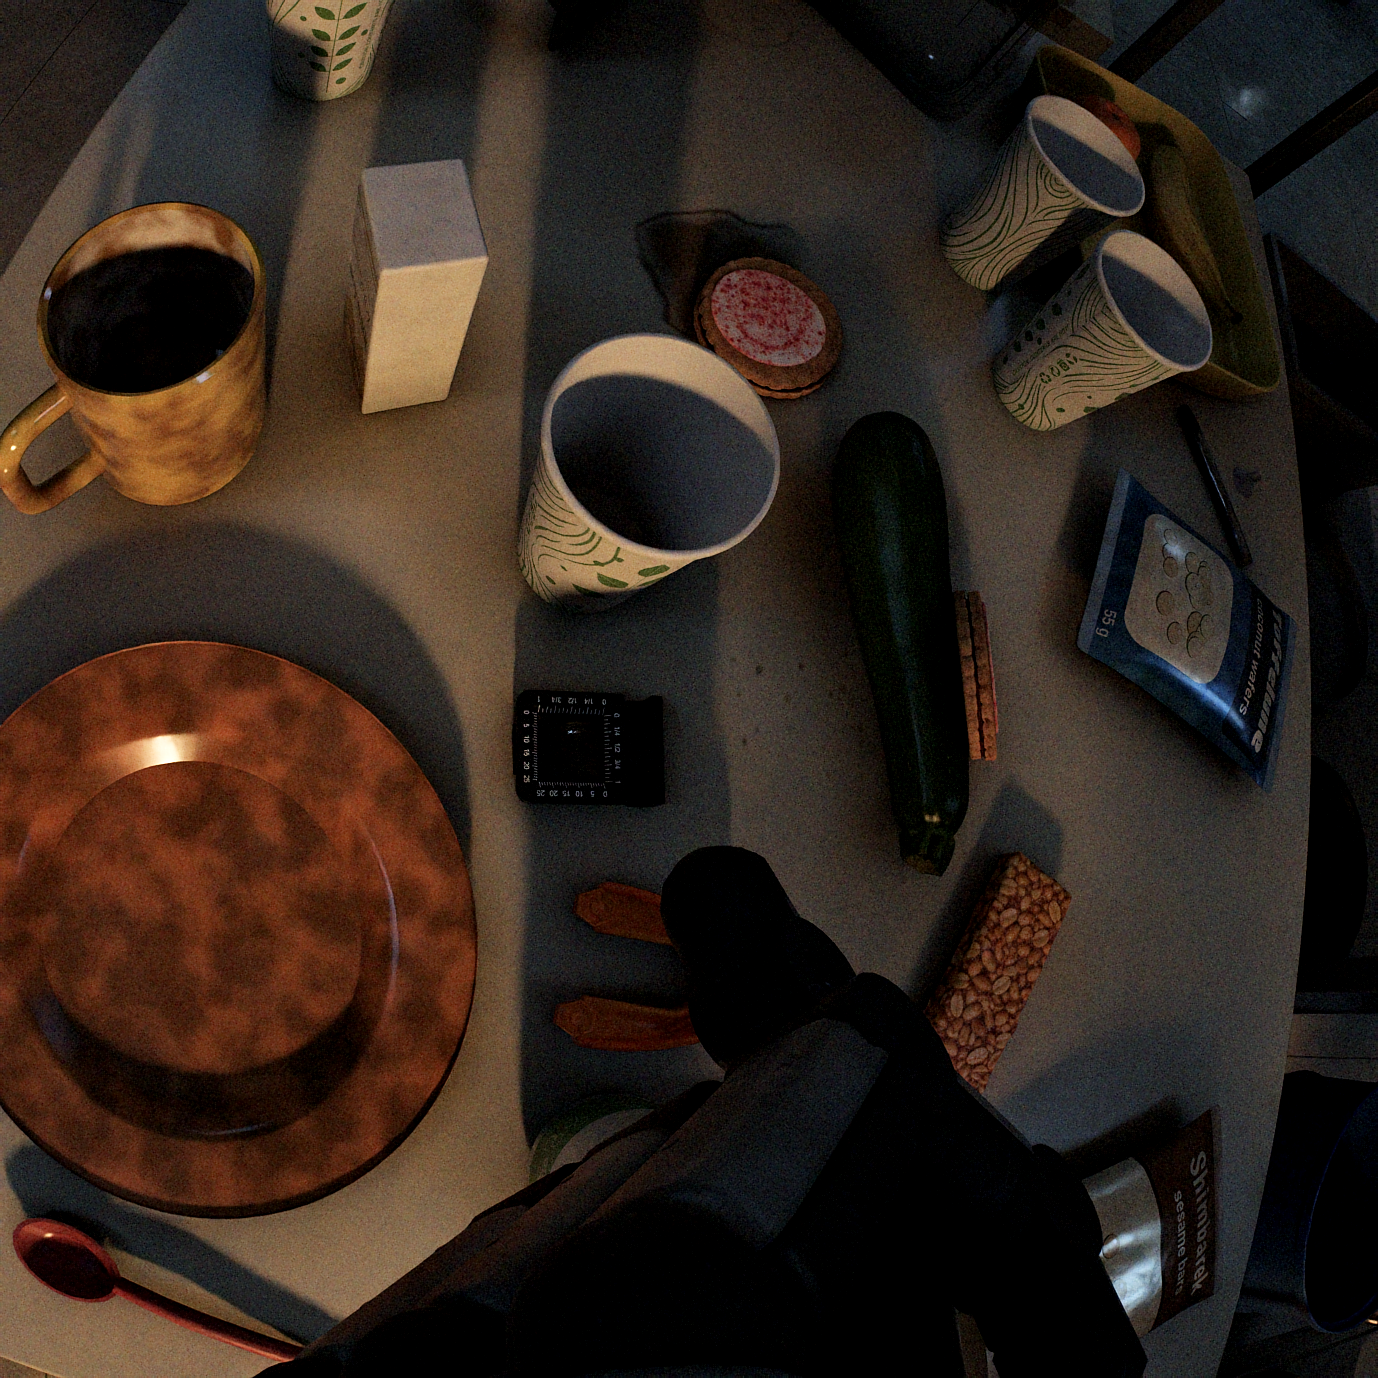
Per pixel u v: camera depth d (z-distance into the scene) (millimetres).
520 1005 367
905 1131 106
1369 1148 1000
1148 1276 395
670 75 493
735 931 193
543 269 438
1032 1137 431
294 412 384
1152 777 501
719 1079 387
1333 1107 892
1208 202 635
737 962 191
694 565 432
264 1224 313
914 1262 137
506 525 406
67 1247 280
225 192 390
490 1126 353
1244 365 603
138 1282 288
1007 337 532
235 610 360
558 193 450
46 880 308
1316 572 1345
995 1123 127
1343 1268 927
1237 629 497
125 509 351
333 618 373
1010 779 466
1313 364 1468
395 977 340
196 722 333
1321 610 1329
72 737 314
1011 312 539
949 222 520
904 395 494
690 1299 65
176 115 388
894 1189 100
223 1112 312
